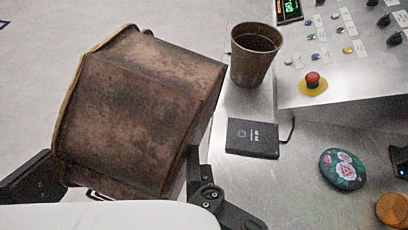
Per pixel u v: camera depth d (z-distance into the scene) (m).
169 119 0.109
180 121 0.108
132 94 0.109
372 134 0.683
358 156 0.636
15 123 1.688
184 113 0.108
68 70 2.034
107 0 2.753
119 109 0.110
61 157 0.121
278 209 0.541
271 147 0.620
